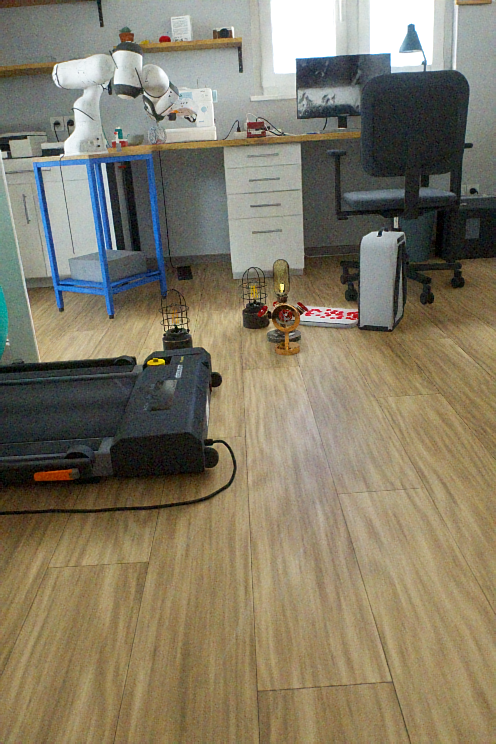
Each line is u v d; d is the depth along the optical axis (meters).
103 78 2.433
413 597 1.000
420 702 0.812
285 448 1.512
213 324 2.581
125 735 0.793
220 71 3.512
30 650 0.941
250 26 3.432
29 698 0.856
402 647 0.903
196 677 0.875
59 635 0.968
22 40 3.426
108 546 1.181
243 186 3.152
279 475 1.392
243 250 3.271
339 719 0.796
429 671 0.859
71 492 1.377
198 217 3.807
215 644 0.932
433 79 2.339
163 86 2.529
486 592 0.998
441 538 1.140
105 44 3.446
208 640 0.940
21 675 0.896
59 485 1.410
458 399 1.719
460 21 3.445
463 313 2.507
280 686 0.852
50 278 3.510
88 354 2.306
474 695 0.816
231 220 3.212
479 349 2.091
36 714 0.830
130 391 1.724
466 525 1.172
